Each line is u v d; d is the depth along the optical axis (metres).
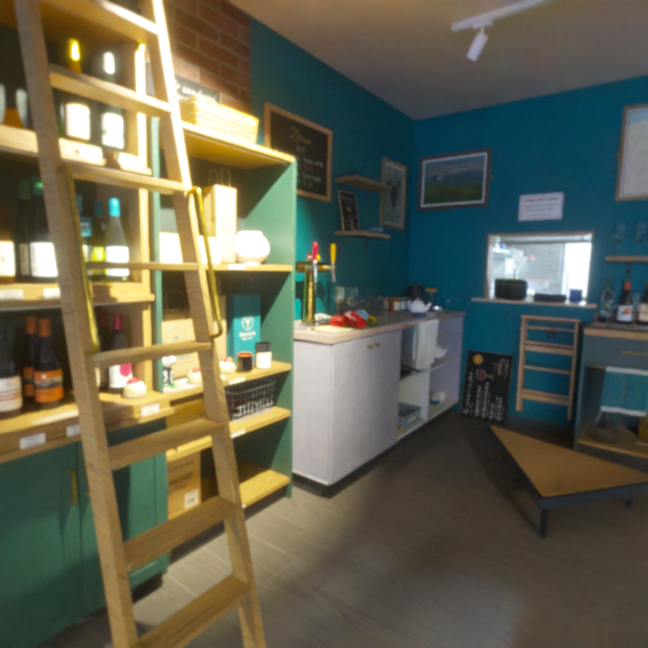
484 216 3.630
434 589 1.730
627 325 2.859
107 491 1.047
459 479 2.649
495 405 3.626
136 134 1.569
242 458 2.559
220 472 1.361
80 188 1.721
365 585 1.744
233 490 1.333
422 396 3.357
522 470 2.330
